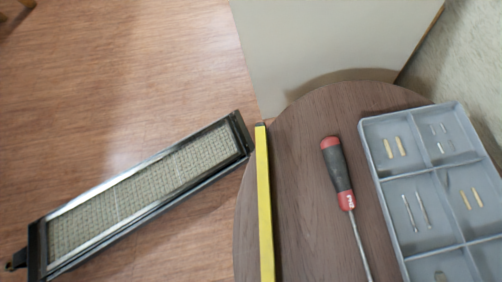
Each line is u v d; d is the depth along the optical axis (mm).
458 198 454
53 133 989
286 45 582
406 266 405
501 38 476
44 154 949
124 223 737
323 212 446
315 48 614
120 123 1010
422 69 741
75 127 1002
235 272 404
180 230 824
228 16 1299
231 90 1083
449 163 485
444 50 636
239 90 1083
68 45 1207
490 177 468
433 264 406
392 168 481
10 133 990
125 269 773
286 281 398
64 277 764
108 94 1075
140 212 751
